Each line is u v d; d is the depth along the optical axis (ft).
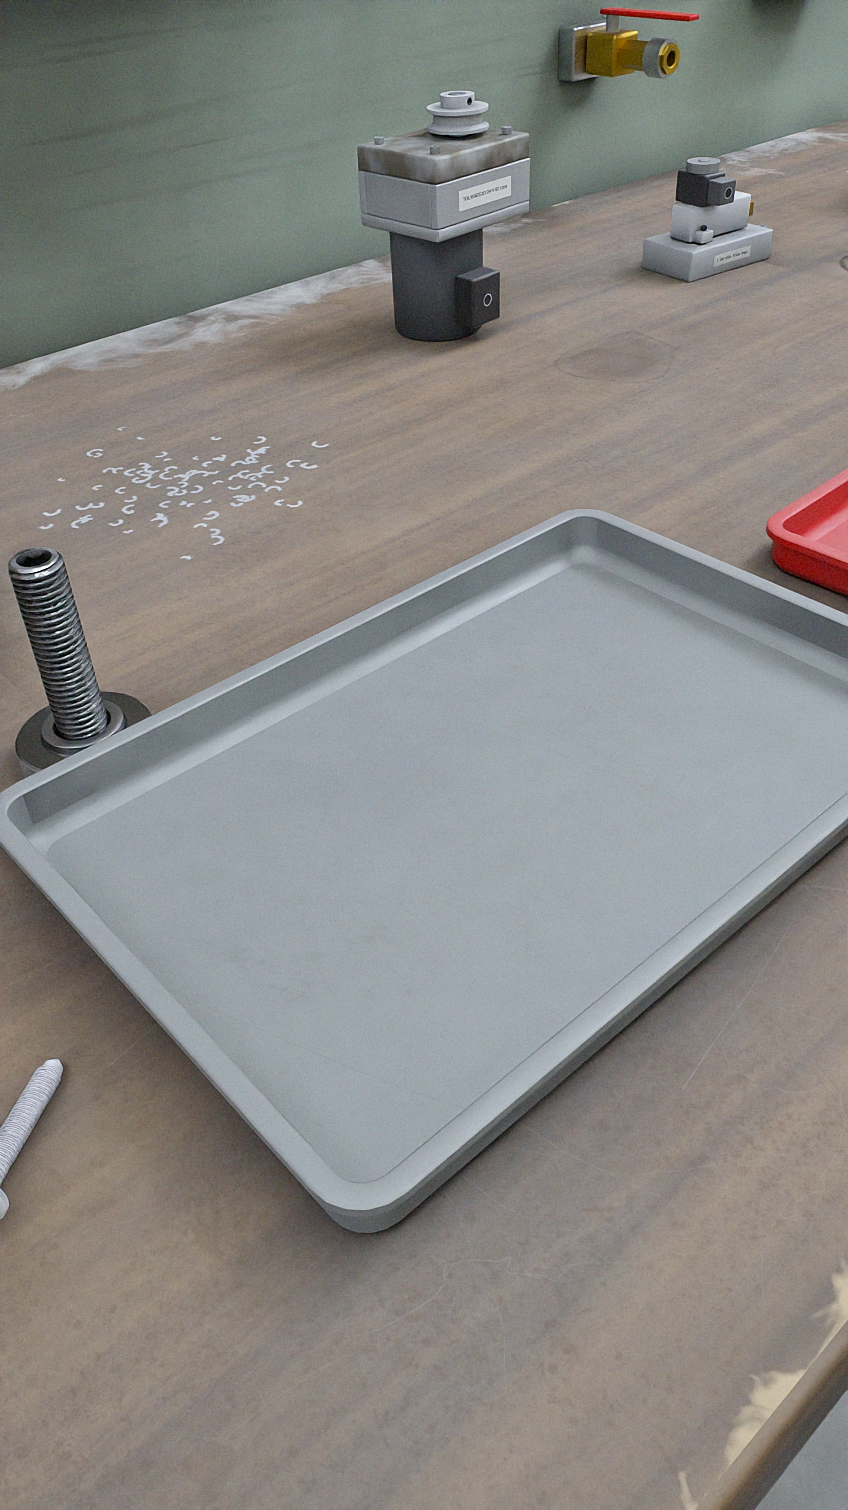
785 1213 0.946
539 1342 0.874
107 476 2.102
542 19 3.151
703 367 2.401
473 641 1.605
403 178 2.376
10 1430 0.840
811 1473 3.393
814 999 1.115
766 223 3.222
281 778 1.388
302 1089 1.043
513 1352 0.869
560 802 1.334
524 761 1.395
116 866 1.280
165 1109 1.047
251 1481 0.807
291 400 2.350
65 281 2.587
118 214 2.600
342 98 2.849
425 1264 0.925
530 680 1.526
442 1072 1.051
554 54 3.233
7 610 1.746
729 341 2.513
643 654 1.563
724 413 2.213
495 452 2.116
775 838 1.273
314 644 1.491
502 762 1.395
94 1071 1.083
